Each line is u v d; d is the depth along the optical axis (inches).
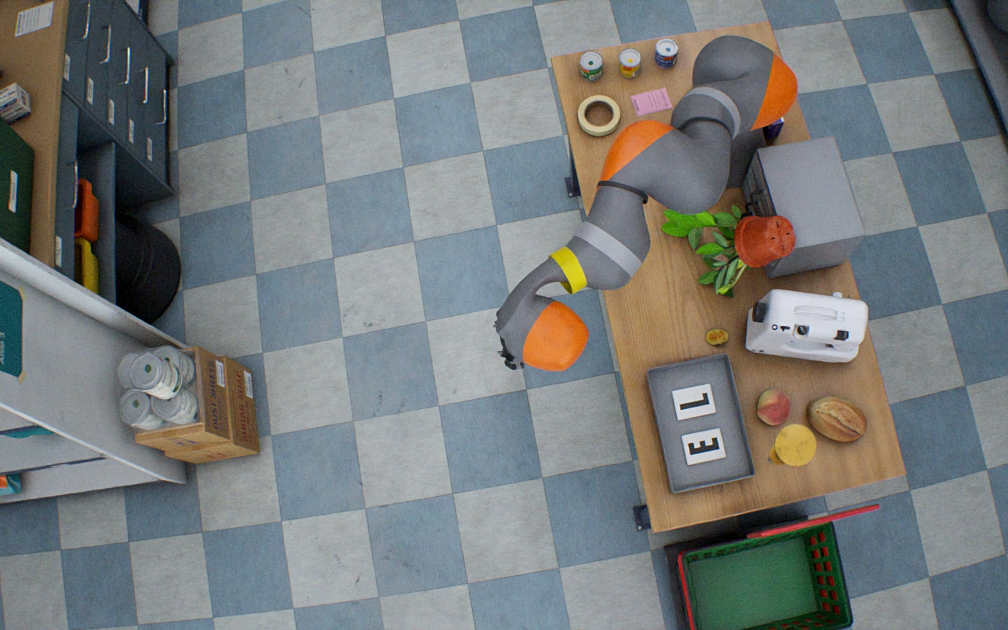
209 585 109.26
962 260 112.68
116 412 97.77
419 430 112.95
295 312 119.19
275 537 110.45
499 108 125.40
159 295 118.11
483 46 128.75
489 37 129.13
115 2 112.95
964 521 102.75
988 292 111.03
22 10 96.60
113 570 110.82
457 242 119.96
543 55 127.37
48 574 111.33
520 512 108.78
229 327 119.46
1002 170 115.88
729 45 71.49
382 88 128.21
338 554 109.16
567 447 110.63
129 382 94.74
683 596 100.25
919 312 111.24
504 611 105.35
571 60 91.84
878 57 122.75
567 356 60.87
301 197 124.19
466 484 110.40
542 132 123.65
